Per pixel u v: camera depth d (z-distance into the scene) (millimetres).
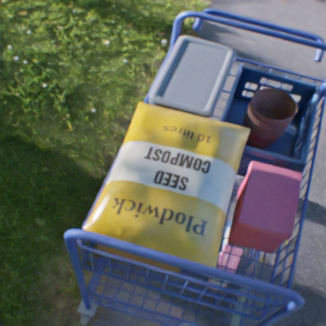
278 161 1288
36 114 2221
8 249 1833
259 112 1423
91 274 1806
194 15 1368
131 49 2524
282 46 2646
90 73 2399
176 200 1019
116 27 2615
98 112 2259
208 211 1023
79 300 1744
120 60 2470
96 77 2387
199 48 1376
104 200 1031
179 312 1753
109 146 2152
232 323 1538
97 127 2208
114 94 2332
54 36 2533
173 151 1092
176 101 1251
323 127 2329
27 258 1819
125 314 1731
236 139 1156
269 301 1032
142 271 1661
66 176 2044
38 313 1704
